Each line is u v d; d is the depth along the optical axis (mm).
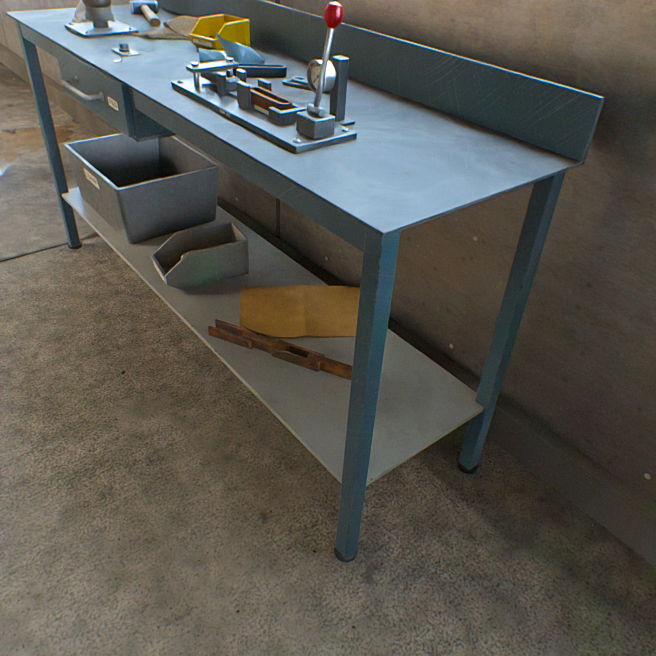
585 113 1099
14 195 2925
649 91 1142
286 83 1460
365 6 1633
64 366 1941
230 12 1882
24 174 3128
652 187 1199
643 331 1321
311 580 1387
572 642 1301
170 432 1734
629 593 1399
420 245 1788
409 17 1528
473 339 1748
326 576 1397
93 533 1459
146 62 1580
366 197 964
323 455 1368
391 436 1425
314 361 1583
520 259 1269
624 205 1256
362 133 1210
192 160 2272
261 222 2497
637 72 1147
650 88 1139
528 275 1281
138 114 1507
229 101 1294
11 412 1768
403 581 1396
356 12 1667
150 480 1594
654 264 1250
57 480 1580
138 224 2064
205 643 1262
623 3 1125
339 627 1303
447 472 1663
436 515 1548
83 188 2279
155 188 2024
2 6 4445
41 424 1735
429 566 1430
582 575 1430
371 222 893
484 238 1585
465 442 1625
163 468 1628
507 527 1528
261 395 1517
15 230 2646
